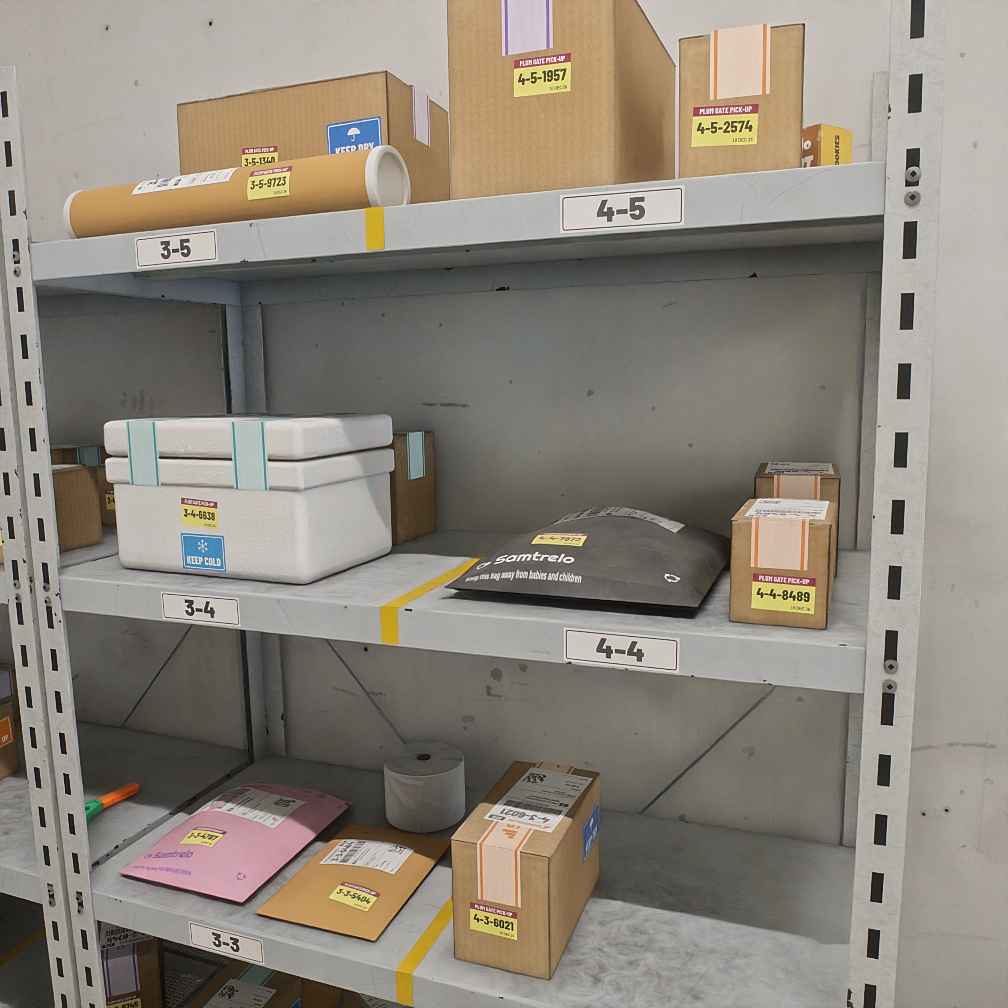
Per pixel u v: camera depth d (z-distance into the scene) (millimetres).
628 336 1108
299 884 997
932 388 992
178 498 943
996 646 1006
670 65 900
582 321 1126
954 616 1018
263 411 1304
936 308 979
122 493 975
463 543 1117
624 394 1120
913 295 619
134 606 928
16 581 981
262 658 1371
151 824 1174
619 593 773
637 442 1123
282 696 1369
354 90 968
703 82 679
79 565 1021
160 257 851
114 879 1040
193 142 1050
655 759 1176
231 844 1043
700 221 667
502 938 864
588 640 748
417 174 1031
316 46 1204
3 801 1238
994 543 992
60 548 1095
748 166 678
